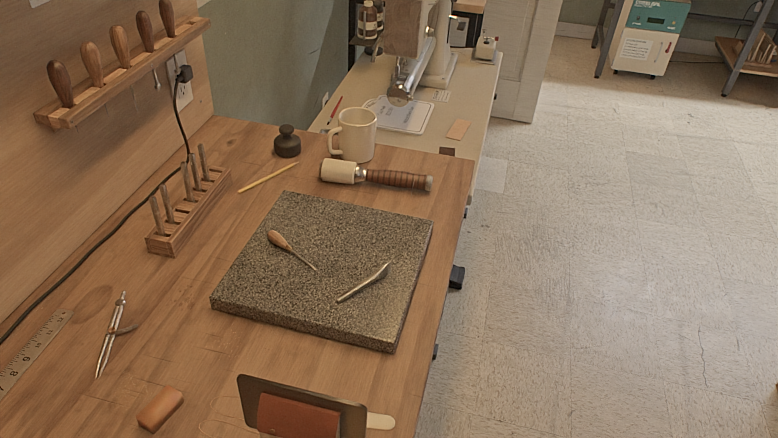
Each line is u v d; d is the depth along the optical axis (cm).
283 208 104.7
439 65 184.8
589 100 347.6
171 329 85.8
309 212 104.2
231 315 88.5
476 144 158.7
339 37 231.8
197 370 80.4
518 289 218.9
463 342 197.6
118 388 77.5
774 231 254.7
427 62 172.1
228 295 87.4
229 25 139.7
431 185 113.8
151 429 71.8
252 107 162.2
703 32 404.6
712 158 301.2
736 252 242.1
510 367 190.3
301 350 83.9
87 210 98.9
